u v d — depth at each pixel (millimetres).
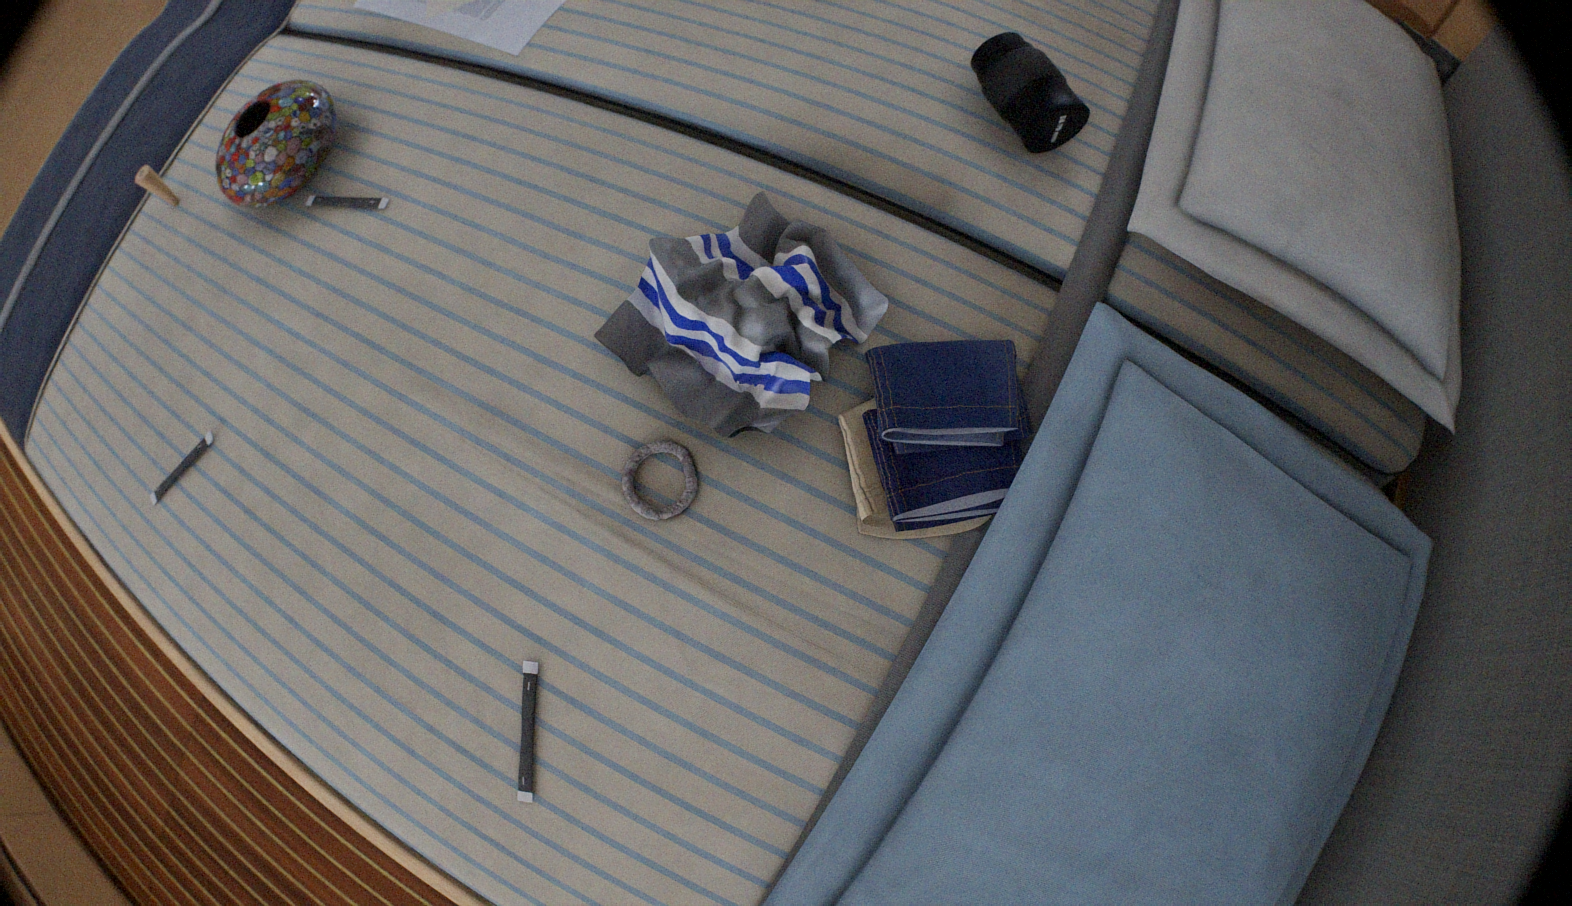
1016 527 524
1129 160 636
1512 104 504
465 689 571
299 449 629
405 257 659
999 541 524
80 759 1123
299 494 620
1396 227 501
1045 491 526
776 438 600
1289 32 547
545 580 589
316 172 693
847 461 594
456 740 562
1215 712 421
